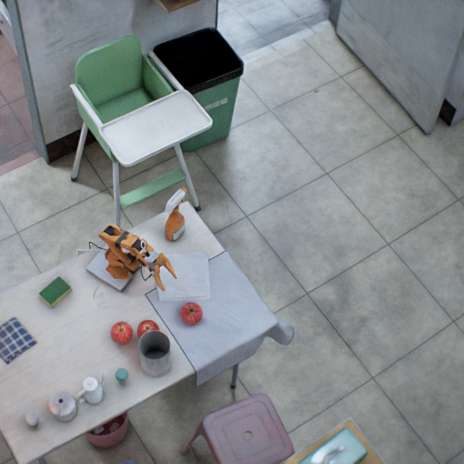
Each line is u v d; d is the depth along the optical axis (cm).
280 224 376.7
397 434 313.4
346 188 389.5
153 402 323.1
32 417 237.1
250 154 402.0
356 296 353.2
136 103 348.1
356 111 420.3
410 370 330.8
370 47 427.1
